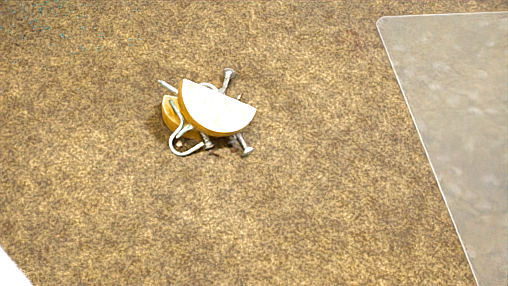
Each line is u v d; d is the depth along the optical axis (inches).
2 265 26.19
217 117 75.59
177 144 76.33
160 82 78.00
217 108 75.81
